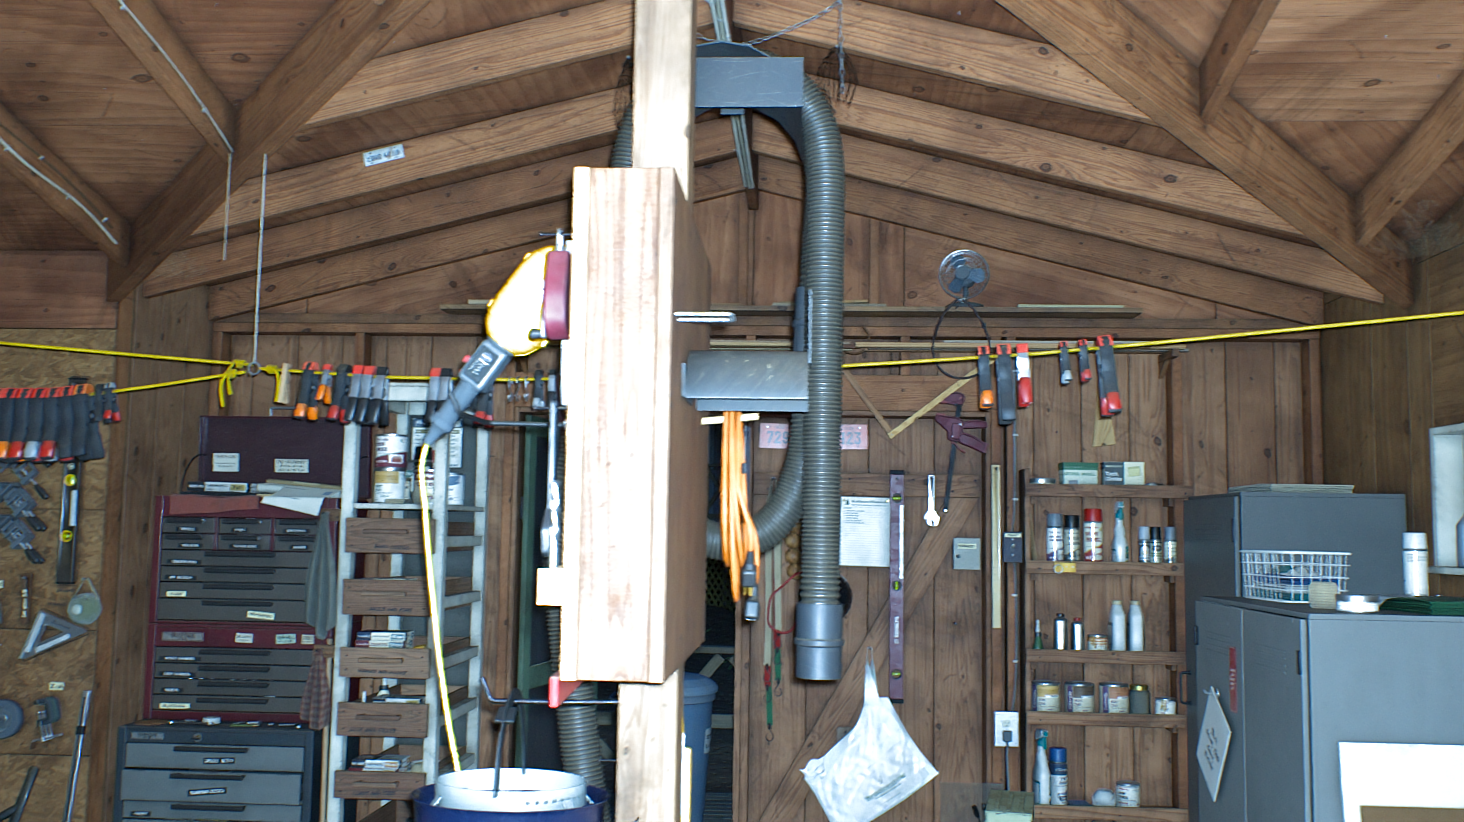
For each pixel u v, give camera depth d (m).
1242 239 4.316
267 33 3.181
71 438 3.257
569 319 1.624
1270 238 4.311
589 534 1.535
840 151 2.208
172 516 4.481
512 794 1.772
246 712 4.399
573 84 3.875
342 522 4.261
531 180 4.490
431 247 5.006
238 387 5.132
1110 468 4.756
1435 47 3.089
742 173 4.499
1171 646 4.786
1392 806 3.088
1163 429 4.890
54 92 3.465
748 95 2.033
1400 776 3.102
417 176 3.986
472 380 1.988
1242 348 4.901
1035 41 3.275
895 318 4.903
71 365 4.361
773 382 1.688
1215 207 3.823
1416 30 3.029
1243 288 4.796
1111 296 4.951
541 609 5.159
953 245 5.008
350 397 3.269
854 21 3.308
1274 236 4.304
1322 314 4.769
